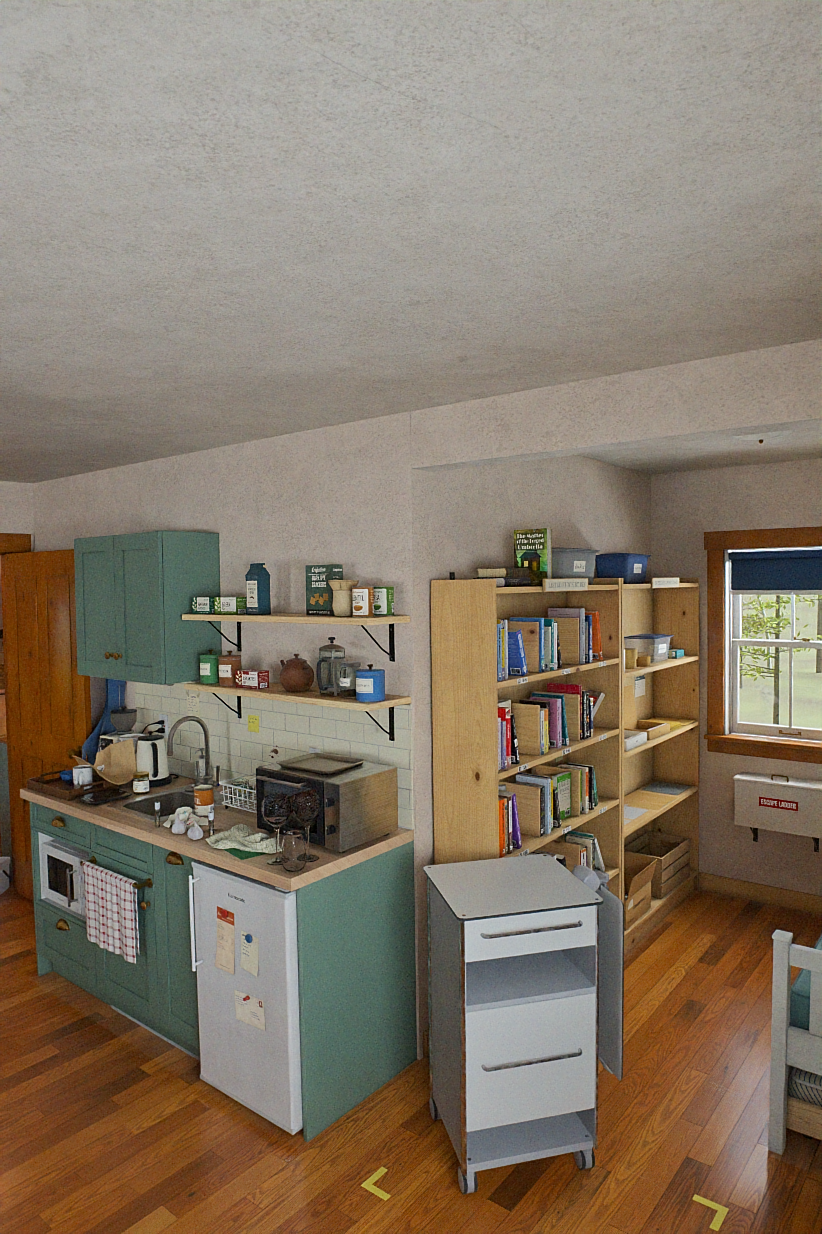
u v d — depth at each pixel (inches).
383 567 118.00
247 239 55.91
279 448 131.12
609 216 53.05
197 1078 112.81
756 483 170.43
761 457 160.60
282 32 34.44
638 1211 86.85
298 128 42.10
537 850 130.46
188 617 132.42
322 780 106.76
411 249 58.17
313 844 109.78
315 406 109.83
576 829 150.14
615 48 35.77
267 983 100.37
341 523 122.98
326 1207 88.38
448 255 59.35
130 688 161.20
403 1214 87.24
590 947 93.11
